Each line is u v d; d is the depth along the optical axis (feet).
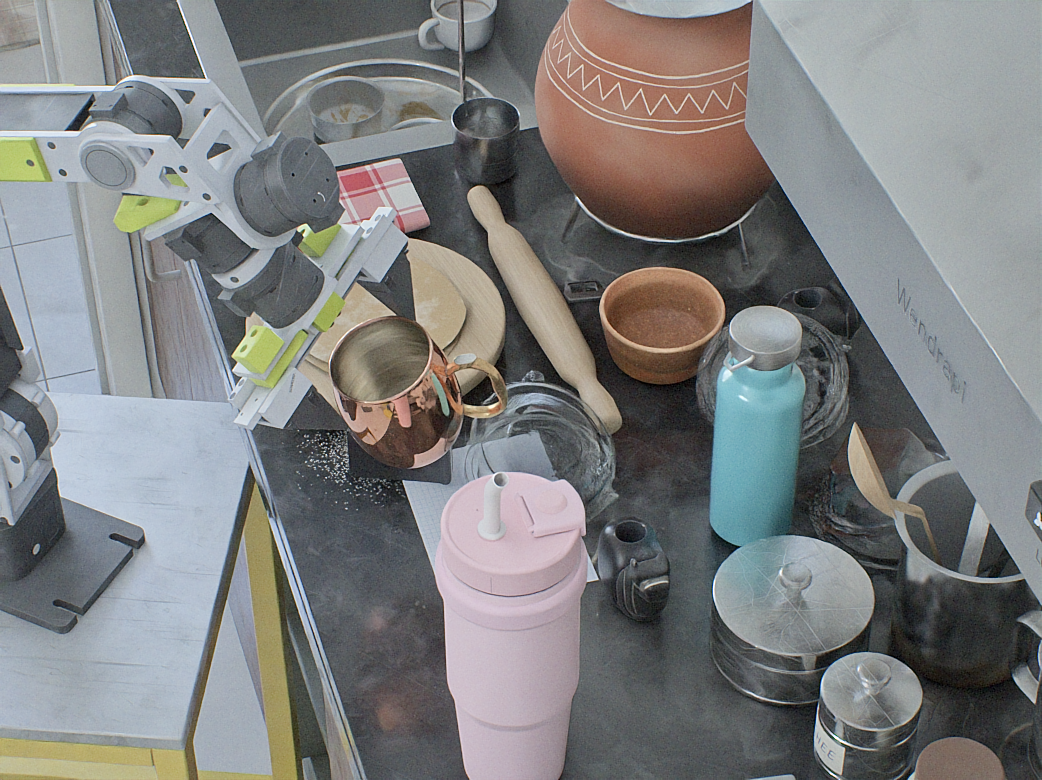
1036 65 3.116
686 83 6.983
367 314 7.229
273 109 9.123
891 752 6.033
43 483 6.974
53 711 6.693
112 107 5.754
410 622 6.547
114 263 10.397
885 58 3.284
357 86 9.166
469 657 5.737
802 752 6.223
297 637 8.721
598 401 6.962
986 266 3.020
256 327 6.055
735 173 7.134
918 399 3.224
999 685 6.375
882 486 6.007
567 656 5.782
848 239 3.348
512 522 5.607
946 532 6.484
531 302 7.289
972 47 3.197
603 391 6.998
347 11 9.447
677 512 6.831
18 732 6.667
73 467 7.367
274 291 6.027
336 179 5.862
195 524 7.194
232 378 7.250
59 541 7.104
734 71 7.012
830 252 3.426
